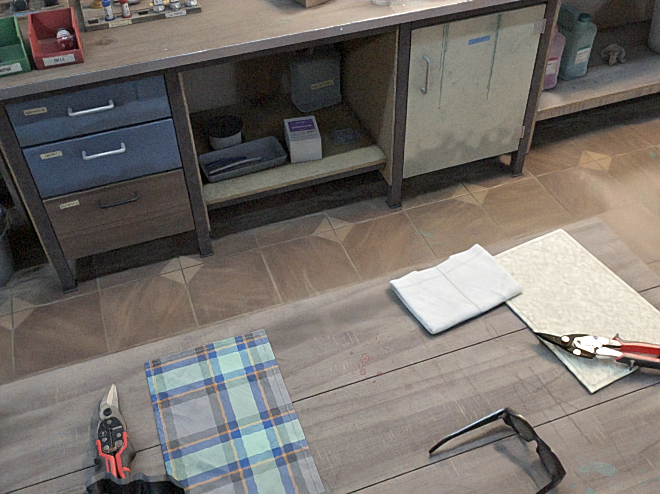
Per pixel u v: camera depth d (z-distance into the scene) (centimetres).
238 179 247.9
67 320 230.1
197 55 197.0
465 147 260.8
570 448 107.2
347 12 212.2
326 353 121.8
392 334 124.6
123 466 104.4
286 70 288.0
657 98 320.4
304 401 114.7
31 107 193.1
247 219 265.7
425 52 226.7
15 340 224.4
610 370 117.1
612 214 262.0
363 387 116.4
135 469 106.5
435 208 267.2
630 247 248.7
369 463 106.2
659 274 238.5
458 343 122.7
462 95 243.9
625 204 266.1
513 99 253.4
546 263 136.0
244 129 271.2
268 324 127.1
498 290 129.7
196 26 207.9
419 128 246.9
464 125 253.4
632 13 332.8
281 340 124.2
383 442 108.8
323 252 250.9
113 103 200.7
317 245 253.7
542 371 117.9
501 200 269.7
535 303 128.4
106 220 226.2
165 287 240.1
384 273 242.3
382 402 114.2
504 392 115.0
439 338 123.6
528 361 119.5
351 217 264.6
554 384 115.9
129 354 122.8
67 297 237.8
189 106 283.3
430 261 246.4
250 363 120.5
